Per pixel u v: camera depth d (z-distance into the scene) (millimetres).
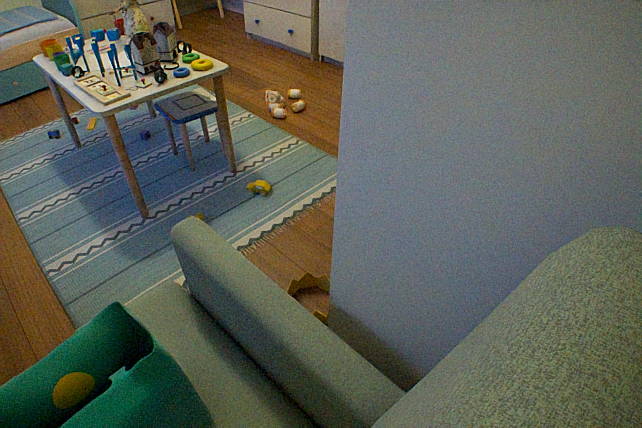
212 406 643
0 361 1114
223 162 1922
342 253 557
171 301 802
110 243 1502
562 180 283
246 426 620
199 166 1894
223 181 1806
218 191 1749
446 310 455
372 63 356
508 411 116
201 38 3383
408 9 303
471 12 270
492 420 116
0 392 434
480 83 293
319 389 542
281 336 569
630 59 212
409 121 360
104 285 1348
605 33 215
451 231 390
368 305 577
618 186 254
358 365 528
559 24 232
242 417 631
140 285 1352
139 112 2318
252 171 1868
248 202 1695
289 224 1595
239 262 663
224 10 4117
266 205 1681
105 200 1697
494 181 327
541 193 301
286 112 2267
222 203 1688
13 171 1867
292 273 1407
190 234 712
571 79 244
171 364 476
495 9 256
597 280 151
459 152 338
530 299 170
